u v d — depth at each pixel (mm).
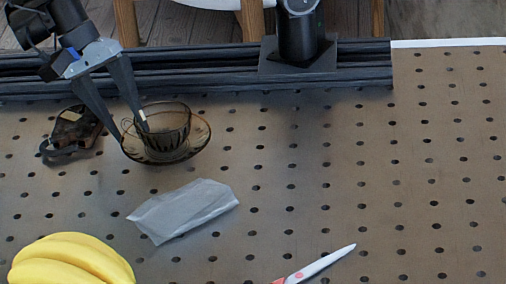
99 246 1351
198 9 3764
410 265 1438
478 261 1447
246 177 1585
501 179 1604
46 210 1508
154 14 3734
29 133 1664
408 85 1795
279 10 1739
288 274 1417
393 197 1555
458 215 1524
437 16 2590
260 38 3152
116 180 1571
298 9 1711
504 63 1856
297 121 1705
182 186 1564
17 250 1434
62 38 1538
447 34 2572
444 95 1772
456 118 1719
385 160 1626
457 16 2505
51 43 3569
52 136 1624
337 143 1659
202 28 3654
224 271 1418
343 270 1427
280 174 1593
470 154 1642
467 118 1720
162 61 1819
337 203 1541
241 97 1758
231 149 1641
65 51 1515
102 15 3728
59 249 1310
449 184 1582
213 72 1767
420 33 2703
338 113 1725
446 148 1653
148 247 1451
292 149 1644
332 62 1780
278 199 1545
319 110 1731
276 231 1488
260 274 1416
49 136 1658
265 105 1740
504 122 1712
